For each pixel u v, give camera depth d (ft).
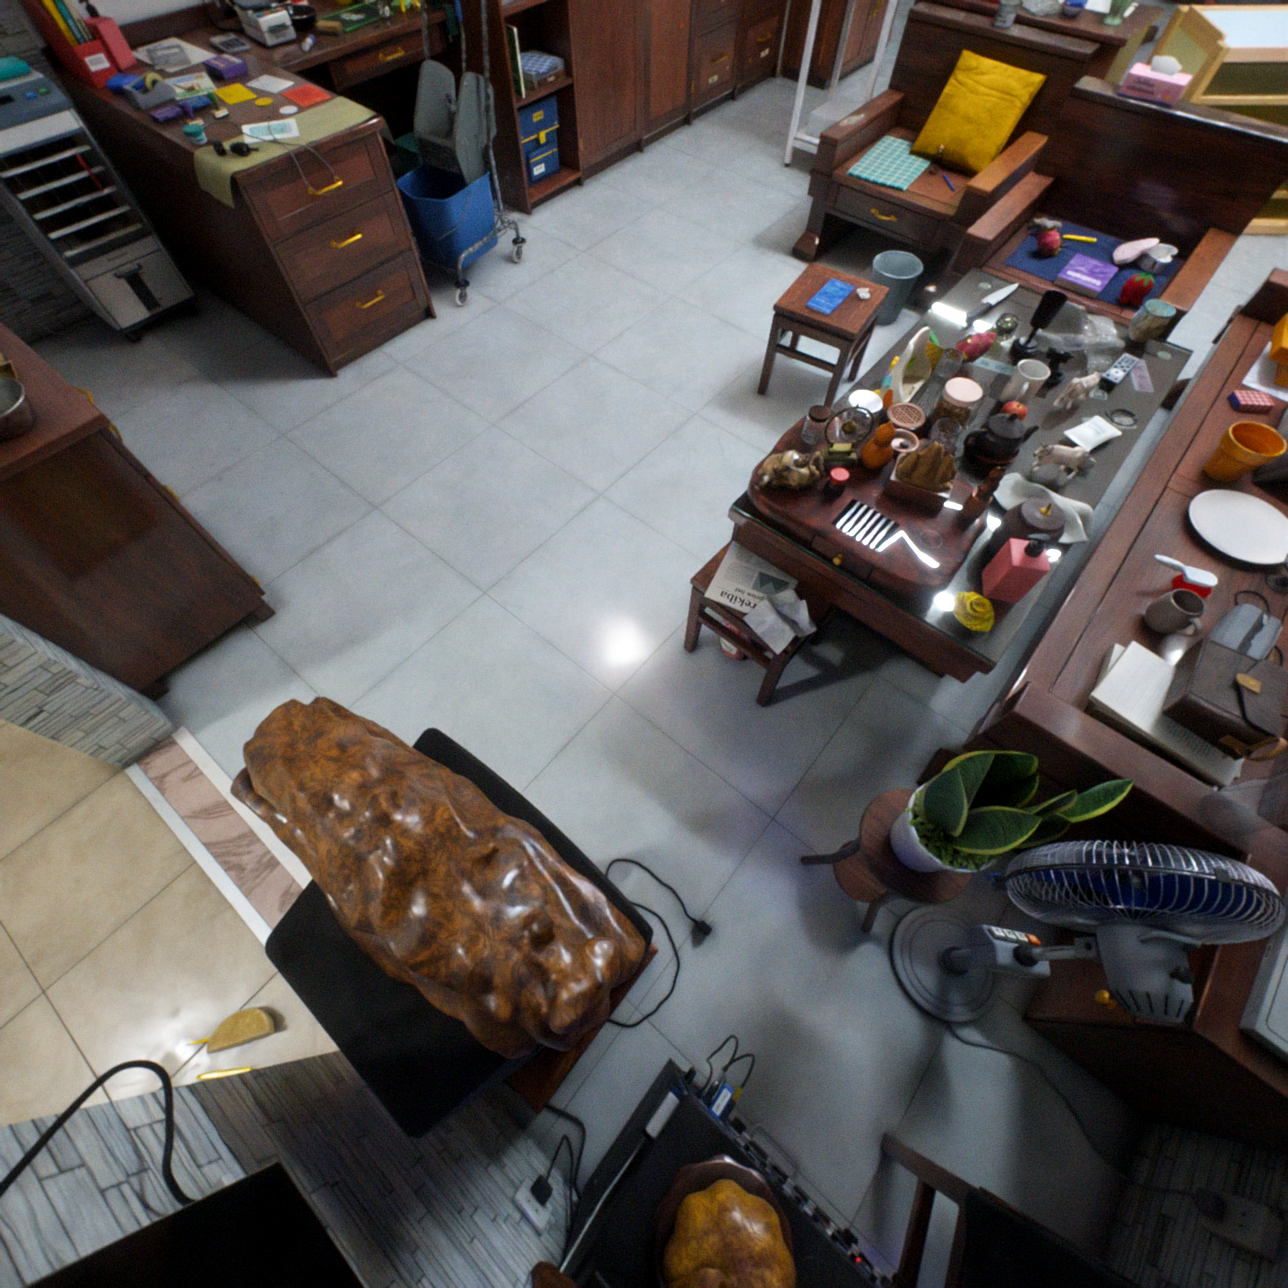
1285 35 8.909
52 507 4.552
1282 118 9.734
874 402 5.247
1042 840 2.989
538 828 2.437
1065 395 5.559
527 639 6.536
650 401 8.455
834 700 6.198
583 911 2.158
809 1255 2.674
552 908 2.099
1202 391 6.654
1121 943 3.002
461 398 8.461
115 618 5.368
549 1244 3.324
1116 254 7.842
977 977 4.875
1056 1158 4.416
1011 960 3.982
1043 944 5.099
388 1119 3.031
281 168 6.762
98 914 5.178
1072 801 2.683
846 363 7.545
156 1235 1.237
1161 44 9.669
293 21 8.331
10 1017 4.814
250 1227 1.427
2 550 4.470
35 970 4.973
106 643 5.433
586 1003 1.878
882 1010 4.855
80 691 5.033
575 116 10.523
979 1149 4.436
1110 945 3.045
